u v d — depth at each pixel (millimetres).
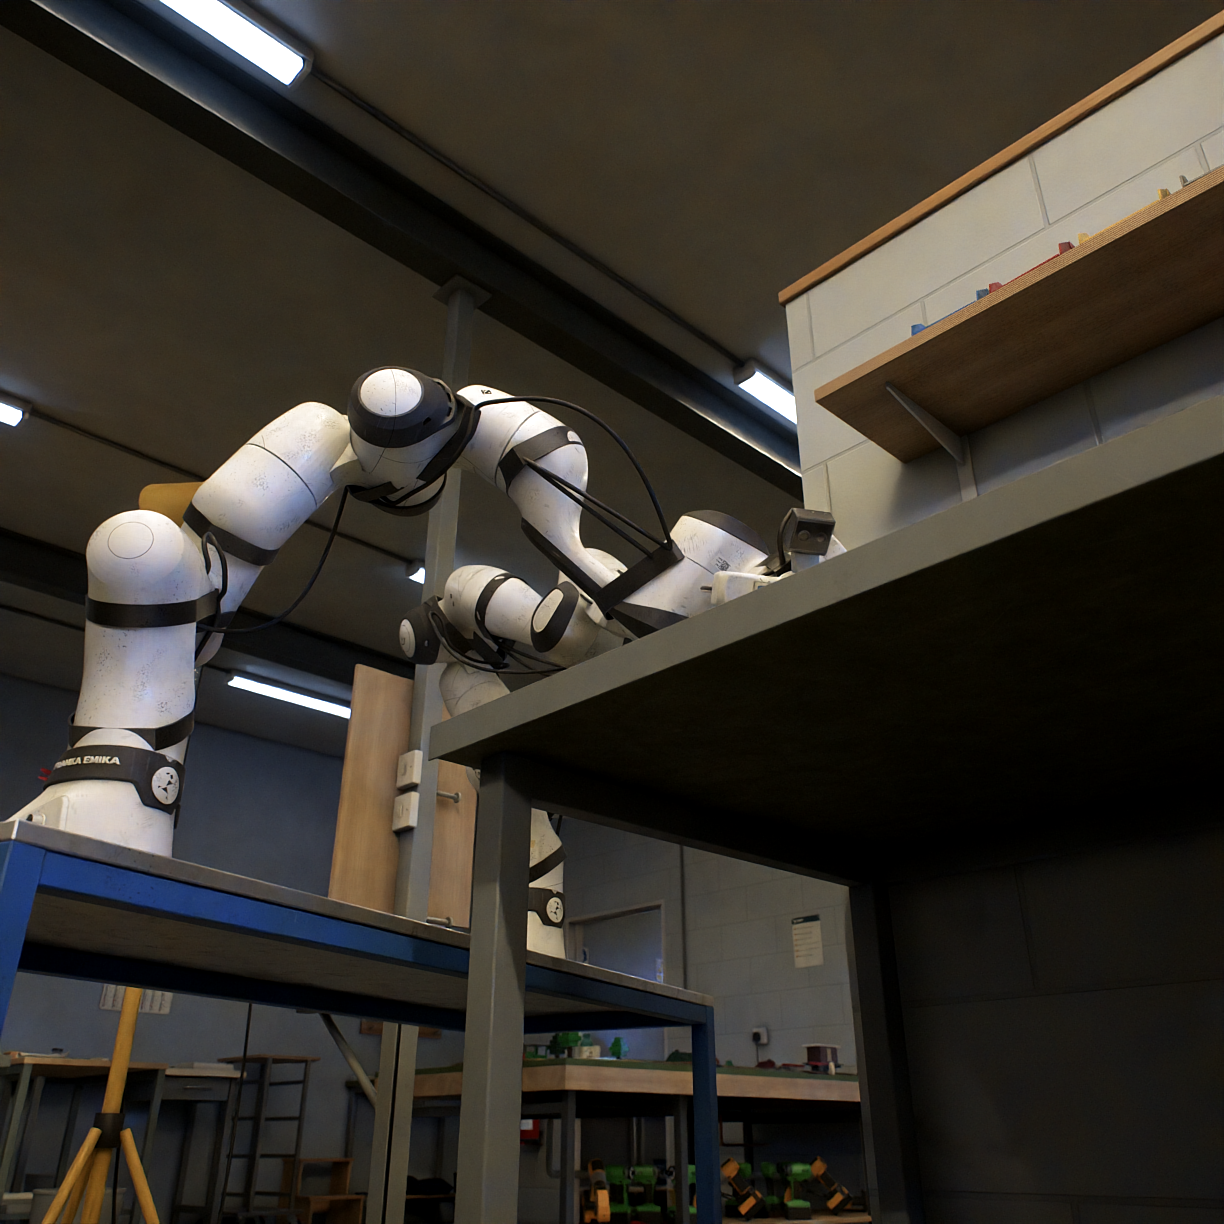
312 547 5440
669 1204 6739
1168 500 670
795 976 6604
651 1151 9257
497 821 1067
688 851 7559
